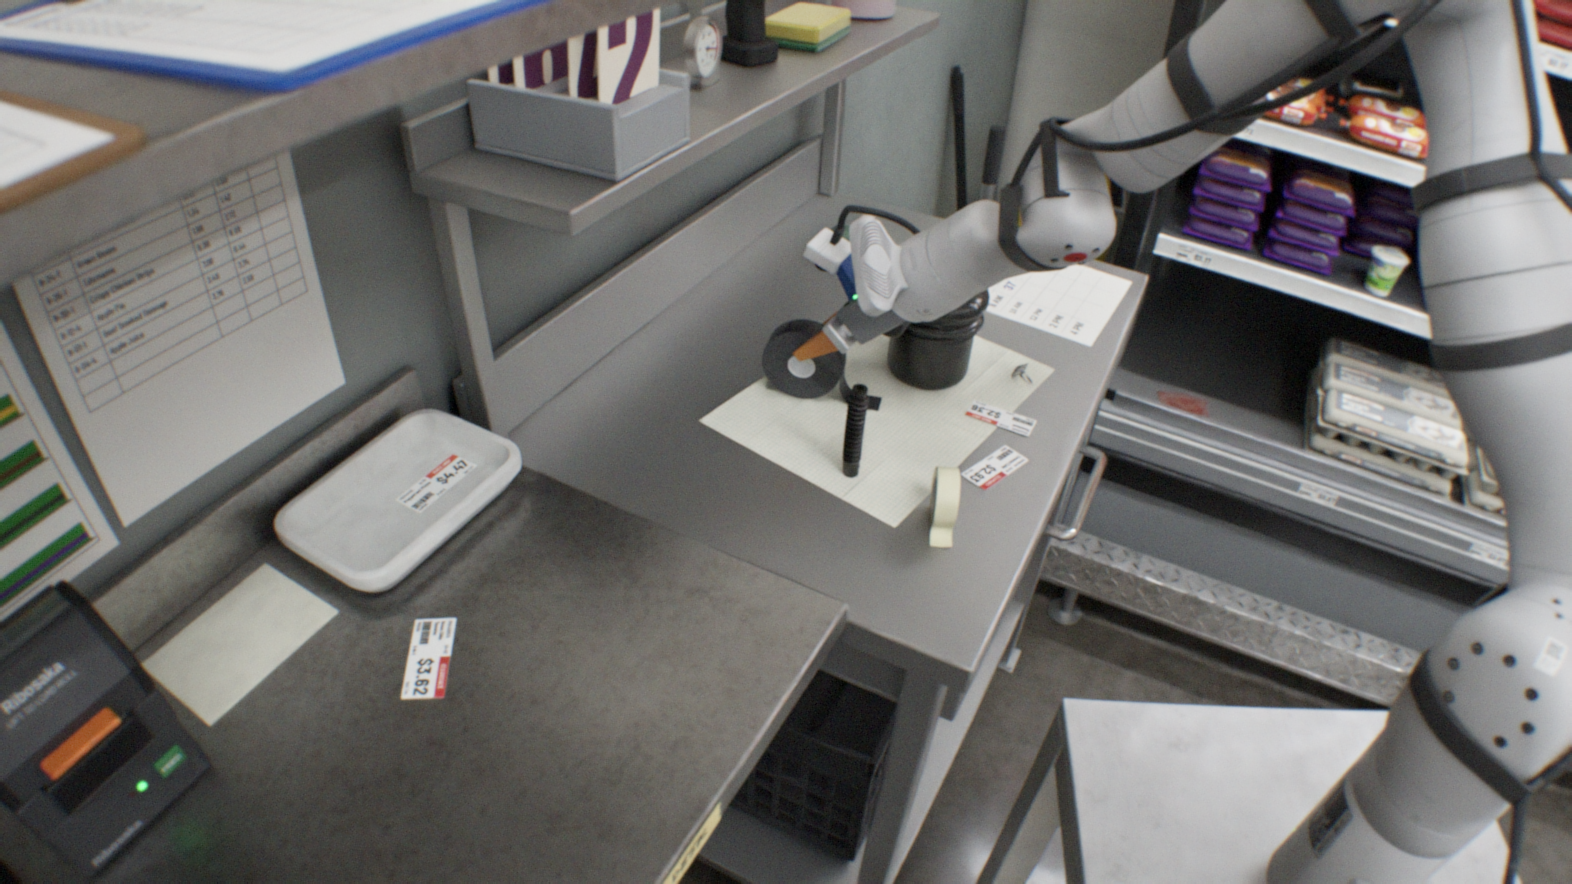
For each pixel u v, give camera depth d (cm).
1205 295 216.2
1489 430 42.8
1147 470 165.7
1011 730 161.8
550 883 49.0
